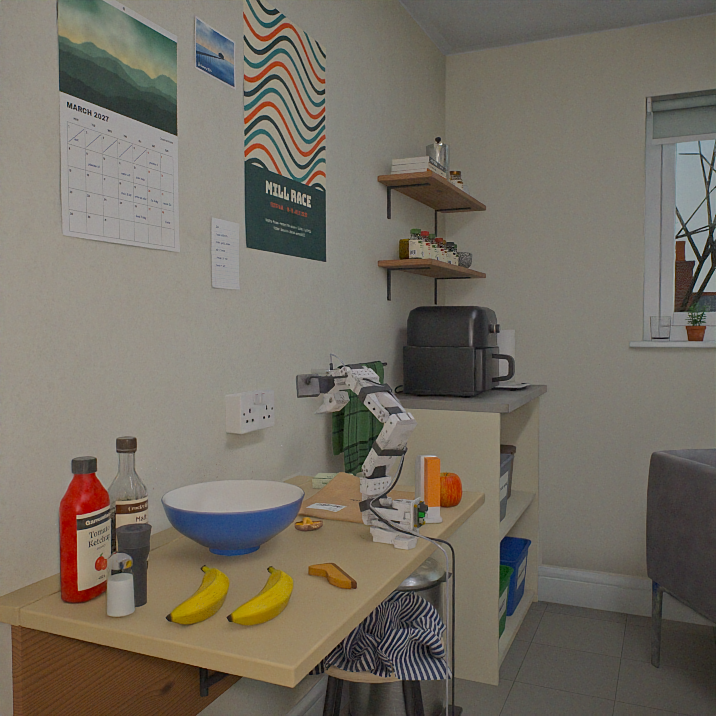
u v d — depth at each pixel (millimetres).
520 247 2956
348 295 2167
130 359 1293
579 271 2867
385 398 1325
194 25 1452
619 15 2667
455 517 1468
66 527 1010
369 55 2291
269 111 1722
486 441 2252
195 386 1472
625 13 2650
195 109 1459
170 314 1395
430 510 1431
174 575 1131
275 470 1777
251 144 1651
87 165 1188
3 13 1037
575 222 2866
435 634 1496
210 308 1516
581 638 2607
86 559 1018
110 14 1230
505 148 2965
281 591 980
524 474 2950
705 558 2092
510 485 2833
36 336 1100
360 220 2243
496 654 2265
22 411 1078
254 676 848
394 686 1952
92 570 1027
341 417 2065
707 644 2556
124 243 1270
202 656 877
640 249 2774
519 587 2780
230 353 1588
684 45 2686
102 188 1220
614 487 2845
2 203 1040
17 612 1002
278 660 843
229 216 1576
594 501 2878
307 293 1921
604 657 2458
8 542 1058
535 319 2943
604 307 2835
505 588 2496
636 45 2752
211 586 984
